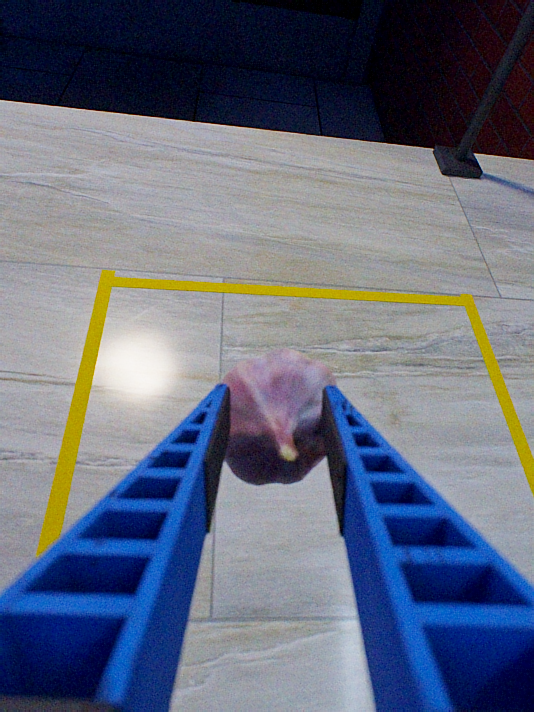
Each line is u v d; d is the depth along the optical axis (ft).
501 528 1.229
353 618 1.059
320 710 0.953
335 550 1.141
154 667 0.229
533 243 1.984
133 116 2.162
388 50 7.432
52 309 1.457
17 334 1.387
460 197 2.118
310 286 1.662
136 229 1.719
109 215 1.745
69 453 1.197
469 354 1.571
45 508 1.112
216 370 1.403
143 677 0.210
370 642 0.279
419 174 2.187
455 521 0.294
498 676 0.227
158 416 1.290
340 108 7.696
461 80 4.967
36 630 0.227
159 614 0.238
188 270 1.631
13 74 7.002
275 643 1.011
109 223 1.719
